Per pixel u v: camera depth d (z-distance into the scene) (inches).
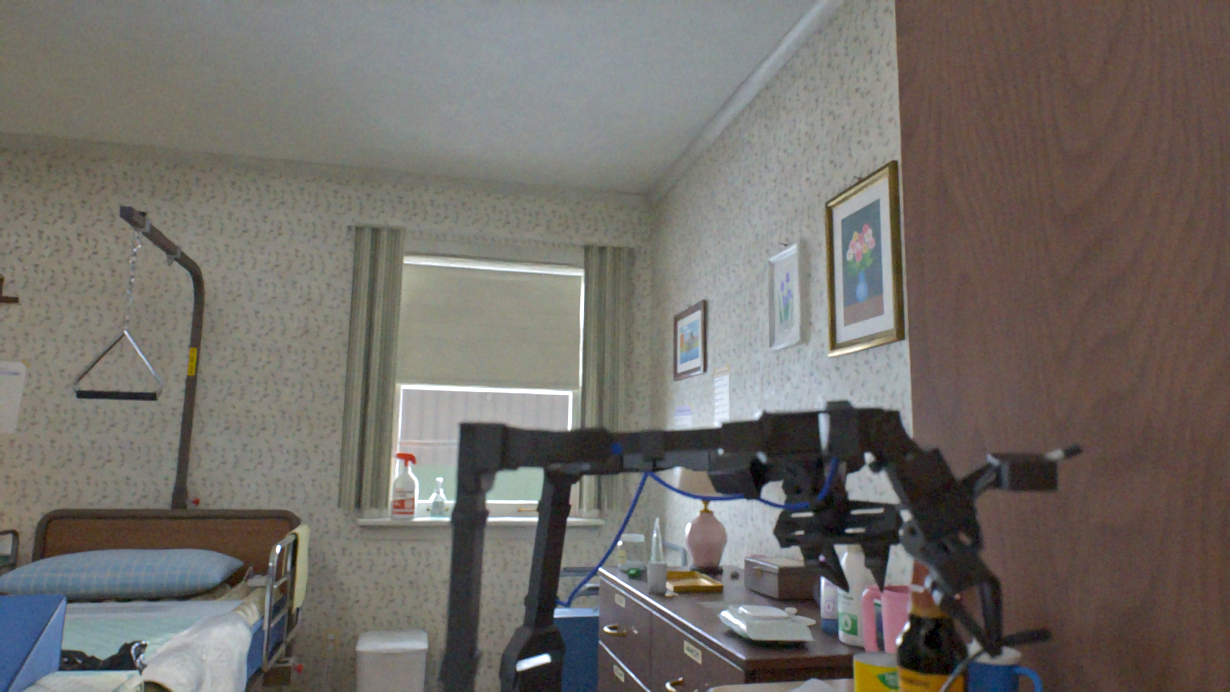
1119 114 42.23
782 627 58.21
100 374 126.32
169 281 130.74
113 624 86.34
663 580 80.13
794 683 48.19
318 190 138.54
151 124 122.50
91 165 130.59
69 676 56.12
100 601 104.65
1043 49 47.03
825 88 86.74
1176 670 37.47
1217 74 37.74
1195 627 36.83
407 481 132.90
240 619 90.53
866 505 36.80
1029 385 46.20
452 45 97.47
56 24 94.28
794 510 36.15
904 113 57.86
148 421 126.93
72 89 111.14
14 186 127.46
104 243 129.30
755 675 54.73
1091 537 41.93
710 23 91.57
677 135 123.11
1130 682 39.44
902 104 58.13
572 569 133.35
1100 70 43.46
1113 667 40.30
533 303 144.79
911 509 26.92
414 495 133.15
